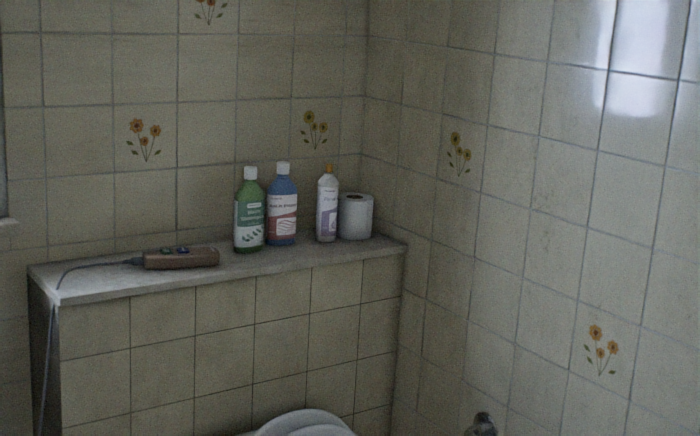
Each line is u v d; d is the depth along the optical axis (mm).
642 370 1689
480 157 1994
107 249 2043
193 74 2053
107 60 1933
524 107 1868
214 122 2114
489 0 1920
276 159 2237
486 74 1951
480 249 2026
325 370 2208
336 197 2201
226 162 2159
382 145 2290
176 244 2141
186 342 1963
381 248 2199
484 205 2000
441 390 2196
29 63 1843
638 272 1673
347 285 2179
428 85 2115
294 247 2169
